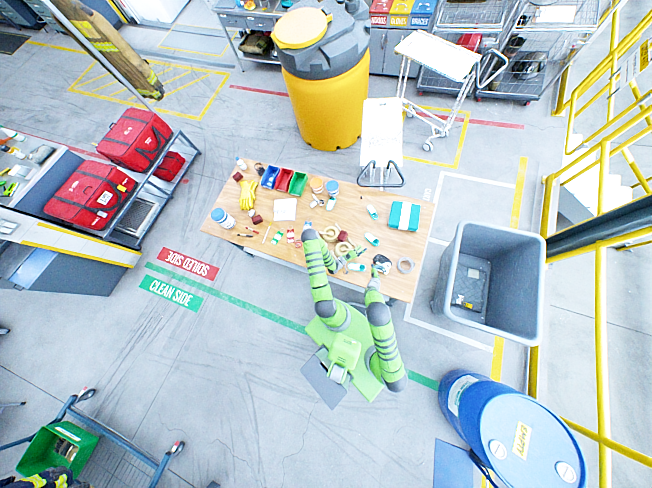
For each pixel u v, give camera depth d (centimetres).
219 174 332.9
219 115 376.3
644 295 309.6
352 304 219.5
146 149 280.0
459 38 306.4
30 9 522.3
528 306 166.5
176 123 383.8
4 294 310.7
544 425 138.1
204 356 247.6
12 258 244.1
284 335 243.4
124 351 262.2
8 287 264.6
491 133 292.6
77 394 253.6
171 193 324.9
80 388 255.3
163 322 267.4
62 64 484.4
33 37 533.2
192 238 301.6
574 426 158.8
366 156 198.3
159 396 240.5
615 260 327.0
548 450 134.6
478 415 144.2
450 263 178.3
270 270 270.9
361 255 173.8
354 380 129.2
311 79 230.5
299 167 316.9
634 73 193.7
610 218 176.5
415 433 200.7
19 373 270.9
